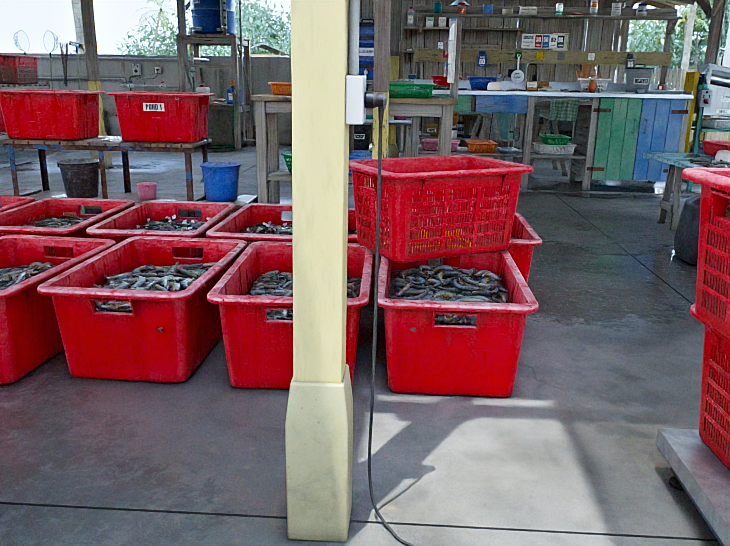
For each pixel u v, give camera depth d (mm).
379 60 3797
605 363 2321
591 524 1475
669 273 3436
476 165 2692
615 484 1623
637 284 3238
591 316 2784
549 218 4761
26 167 6831
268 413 1934
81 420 1877
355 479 1624
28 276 2369
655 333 2608
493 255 2550
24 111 4430
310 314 1282
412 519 1480
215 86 9357
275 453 1730
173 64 9306
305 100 1179
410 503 1536
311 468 1353
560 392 2098
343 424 1322
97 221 3042
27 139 4508
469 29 8789
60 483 1587
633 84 6040
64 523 1446
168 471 1643
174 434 1812
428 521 1475
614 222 4665
